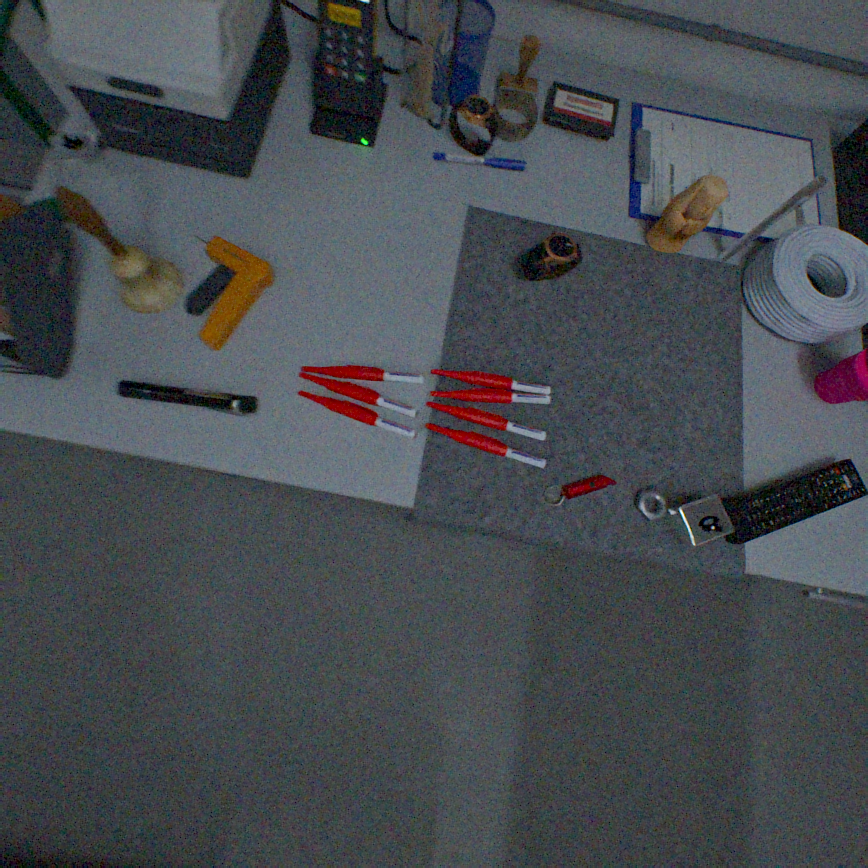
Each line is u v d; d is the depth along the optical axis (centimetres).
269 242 56.9
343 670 122.5
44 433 48.7
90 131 55.2
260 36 54.3
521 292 58.0
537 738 122.6
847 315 55.4
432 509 50.0
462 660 125.8
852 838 123.5
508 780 119.5
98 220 42.1
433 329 56.0
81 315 52.3
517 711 123.8
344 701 120.6
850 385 53.8
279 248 56.9
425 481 50.7
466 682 124.5
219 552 127.1
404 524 133.6
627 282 59.8
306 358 53.5
